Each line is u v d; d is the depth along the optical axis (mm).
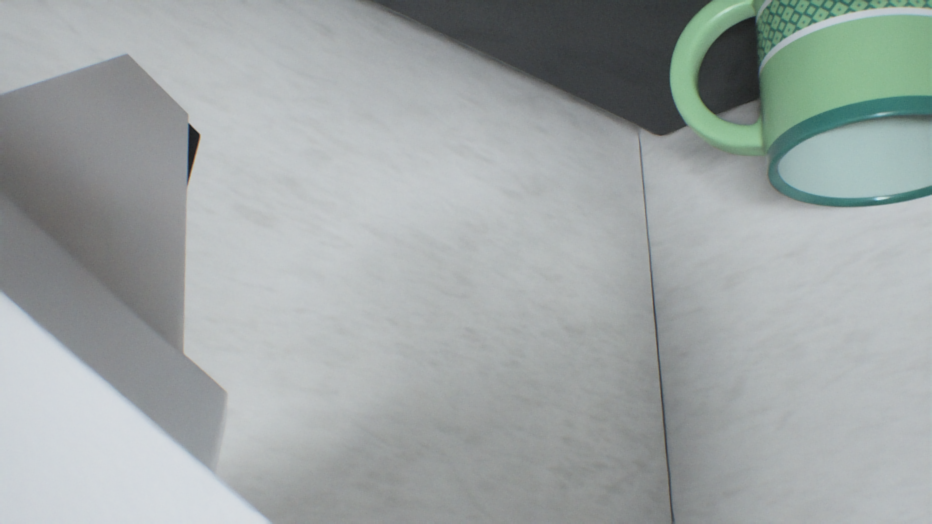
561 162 861
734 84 817
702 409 848
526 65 790
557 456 790
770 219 847
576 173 868
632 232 891
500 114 834
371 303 726
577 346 826
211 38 700
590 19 751
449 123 802
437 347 749
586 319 838
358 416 700
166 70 676
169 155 113
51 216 92
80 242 93
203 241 664
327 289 708
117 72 114
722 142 665
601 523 801
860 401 785
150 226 103
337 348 703
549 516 774
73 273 81
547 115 864
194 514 65
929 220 783
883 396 777
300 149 720
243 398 656
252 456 651
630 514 819
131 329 83
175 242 105
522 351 793
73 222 94
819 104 616
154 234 103
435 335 751
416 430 724
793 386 813
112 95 111
